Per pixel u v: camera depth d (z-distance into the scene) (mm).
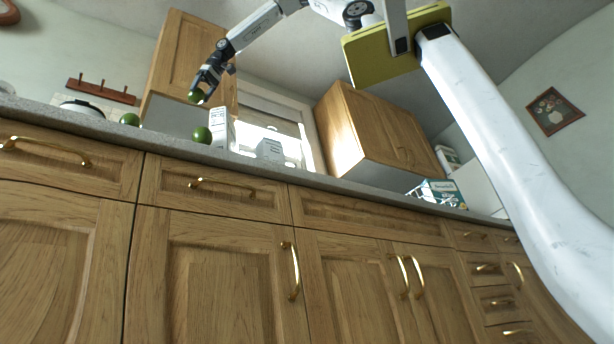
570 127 2136
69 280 511
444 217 1325
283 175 916
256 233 782
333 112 2184
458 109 604
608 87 2058
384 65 798
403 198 1175
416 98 2710
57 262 513
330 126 2176
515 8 2083
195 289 627
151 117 1365
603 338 384
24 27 1458
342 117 2083
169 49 1452
